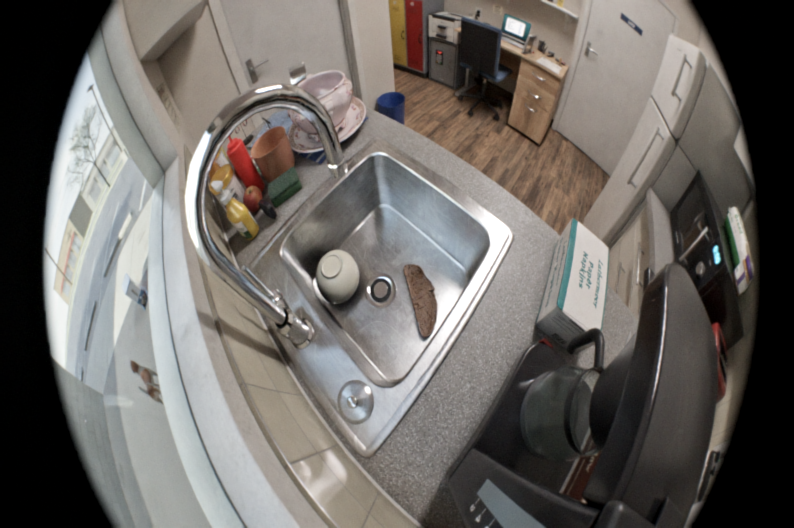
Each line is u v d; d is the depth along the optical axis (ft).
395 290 2.086
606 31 3.023
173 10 0.588
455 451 1.067
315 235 1.975
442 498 0.955
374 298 2.070
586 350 1.197
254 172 1.816
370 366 1.739
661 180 1.649
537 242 1.568
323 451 0.882
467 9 6.174
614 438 0.229
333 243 2.218
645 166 1.958
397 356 1.851
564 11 3.422
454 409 1.168
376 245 2.297
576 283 1.104
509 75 6.622
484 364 1.257
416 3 6.107
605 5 2.425
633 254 2.127
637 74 2.936
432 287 2.028
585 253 1.178
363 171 2.085
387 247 2.280
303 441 0.801
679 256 1.224
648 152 1.885
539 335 1.290
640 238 2.020
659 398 0.173
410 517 0.911
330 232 2.115
